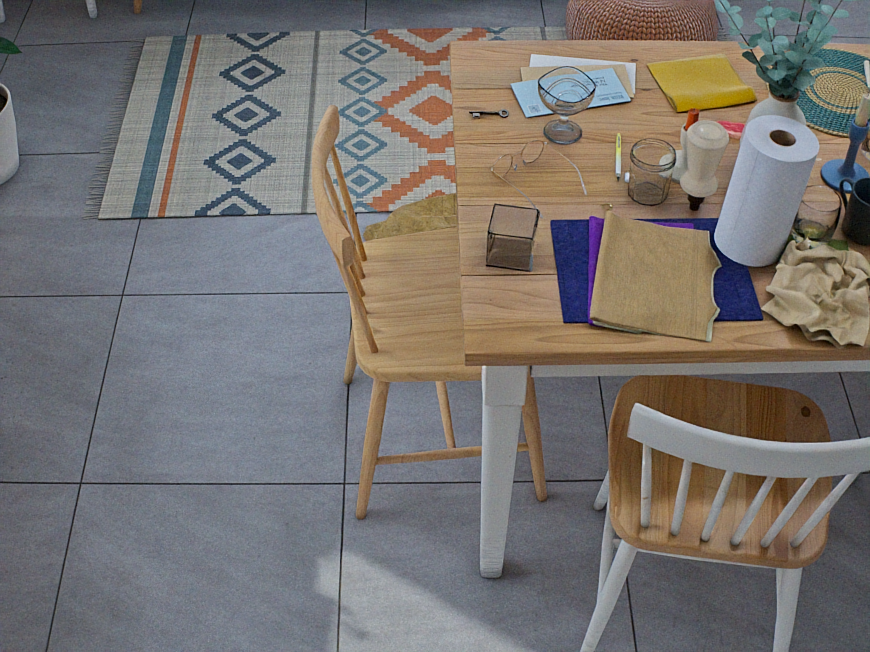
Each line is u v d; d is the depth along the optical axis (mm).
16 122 3621
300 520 2590
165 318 3022
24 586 2471
